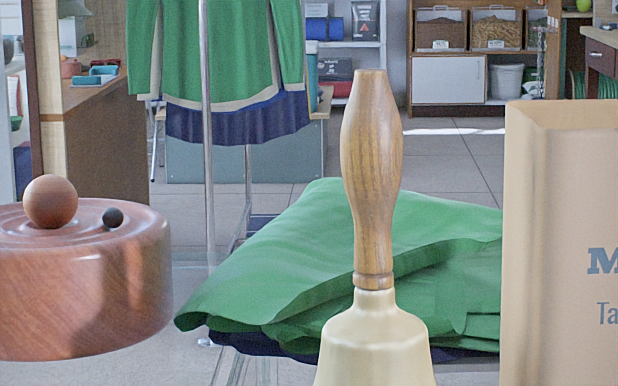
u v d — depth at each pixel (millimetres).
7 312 584
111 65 4377
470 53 7987
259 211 5405
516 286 484
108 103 4103
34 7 3391
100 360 3517
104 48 4748
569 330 441
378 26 8576
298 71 3862
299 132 5956
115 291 597
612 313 442
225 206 5516
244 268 608
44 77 3436
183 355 3549
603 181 430
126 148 4418
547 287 439
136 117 4621
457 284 620
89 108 3812
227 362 3486
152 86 3777
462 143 7097
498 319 590
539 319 443
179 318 616
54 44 3413
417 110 8128
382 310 472
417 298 595
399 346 463
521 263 472
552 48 6195
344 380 467
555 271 436
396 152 458
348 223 682
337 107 8668
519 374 481
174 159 6010
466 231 680
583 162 427
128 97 4462
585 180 429
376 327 467
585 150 427
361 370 463
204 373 3400
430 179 6062
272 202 5585
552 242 434
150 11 3625
